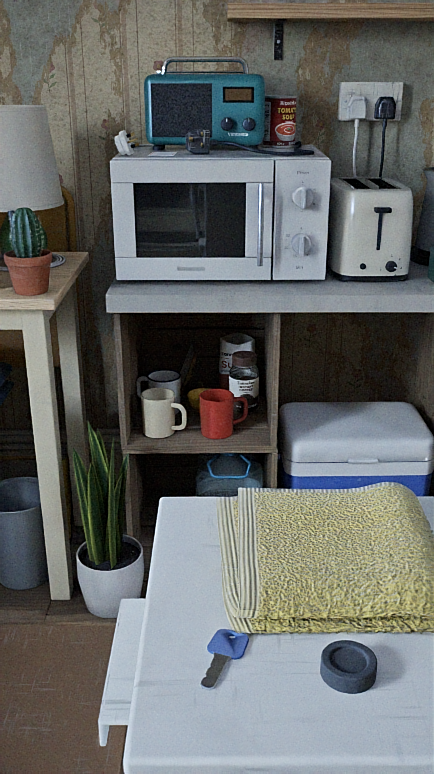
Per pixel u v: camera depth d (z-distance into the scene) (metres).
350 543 0.544
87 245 2.003
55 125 1.888
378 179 1.792
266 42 1.816
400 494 0.587
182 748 0.405
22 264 1.453
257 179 1.550
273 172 1.547
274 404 1.704
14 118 1.560
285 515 0.574
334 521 0.569
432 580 0.494
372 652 0.455
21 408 2.183
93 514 1.637
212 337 2.046
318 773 0.401
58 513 1.689
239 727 0.418
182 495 2.197
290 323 2.086
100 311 2.072
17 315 1.519
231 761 0.399
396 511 0.567
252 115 1.658
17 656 1.605
